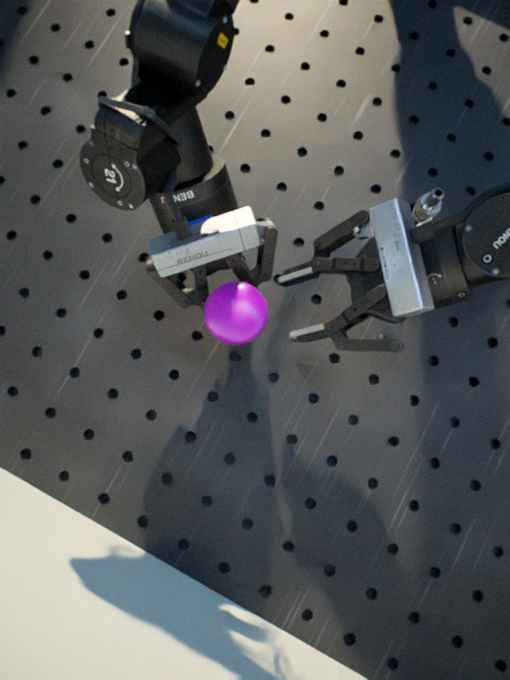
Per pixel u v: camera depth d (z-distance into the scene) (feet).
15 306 1.998
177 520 1.883
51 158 2.092
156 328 1.989
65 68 2.153
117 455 1.916
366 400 1.954
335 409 1.948
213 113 2.127
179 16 1.164
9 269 2.021
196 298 1.768
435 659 1.818
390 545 1.913
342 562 1.865
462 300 1.481
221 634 1.526
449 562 1.868
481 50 2.179
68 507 1.882
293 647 1.727
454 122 2.128
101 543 1.715
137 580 1.580
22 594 1.168
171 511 1.887
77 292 2.009
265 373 1.966
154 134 1.244
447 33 2.190
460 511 1.895
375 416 1.945
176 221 1.367
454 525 1.925
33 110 2.123
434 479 1.912
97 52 2.165
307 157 2.101
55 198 2.066
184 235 1.405
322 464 1.917
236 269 1.693
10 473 1.904
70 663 1.021
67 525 1.709
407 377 1.968
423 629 1.833
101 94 2.156
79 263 2.026
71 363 1.967
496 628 1.835
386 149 2.108
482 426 1.942
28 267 2.022
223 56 1.287
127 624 1.289
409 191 2.082
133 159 1.224
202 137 1.445
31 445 1.919
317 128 2.120
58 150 2.097
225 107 2.131
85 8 2.196
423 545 1.876
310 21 2.194
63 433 1.927
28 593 1.185
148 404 1.945
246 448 1.923
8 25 2.181
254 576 1.855
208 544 1.871
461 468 1.918
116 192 1.319
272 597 1.845
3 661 0.925
